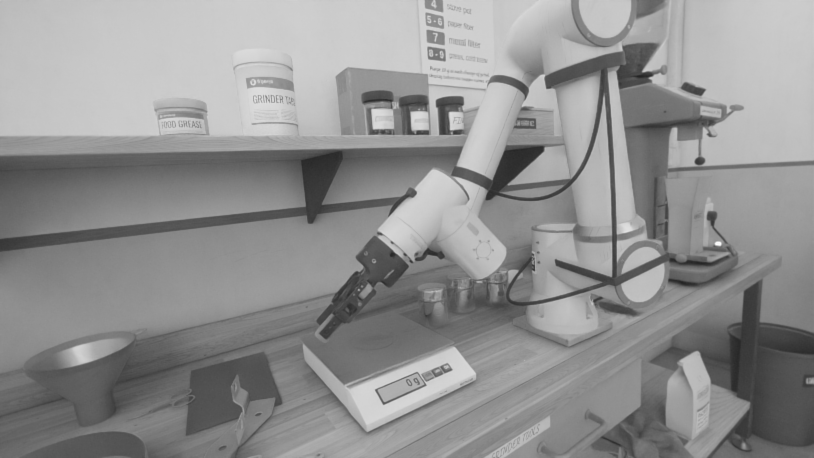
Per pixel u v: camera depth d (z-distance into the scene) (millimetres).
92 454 499
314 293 955
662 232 1215
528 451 615
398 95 903
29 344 668
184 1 752
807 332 1476
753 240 1822
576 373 645
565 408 665
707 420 1231
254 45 830
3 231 639
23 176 647
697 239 1129
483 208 1258
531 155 1080
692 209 1087
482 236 596
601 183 607
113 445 500
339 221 976
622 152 599
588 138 597
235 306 853
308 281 943
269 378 696
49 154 465
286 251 906
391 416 545
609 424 758
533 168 1382
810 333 1467
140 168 736
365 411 538
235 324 834
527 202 1379
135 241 741
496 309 968
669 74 1874
